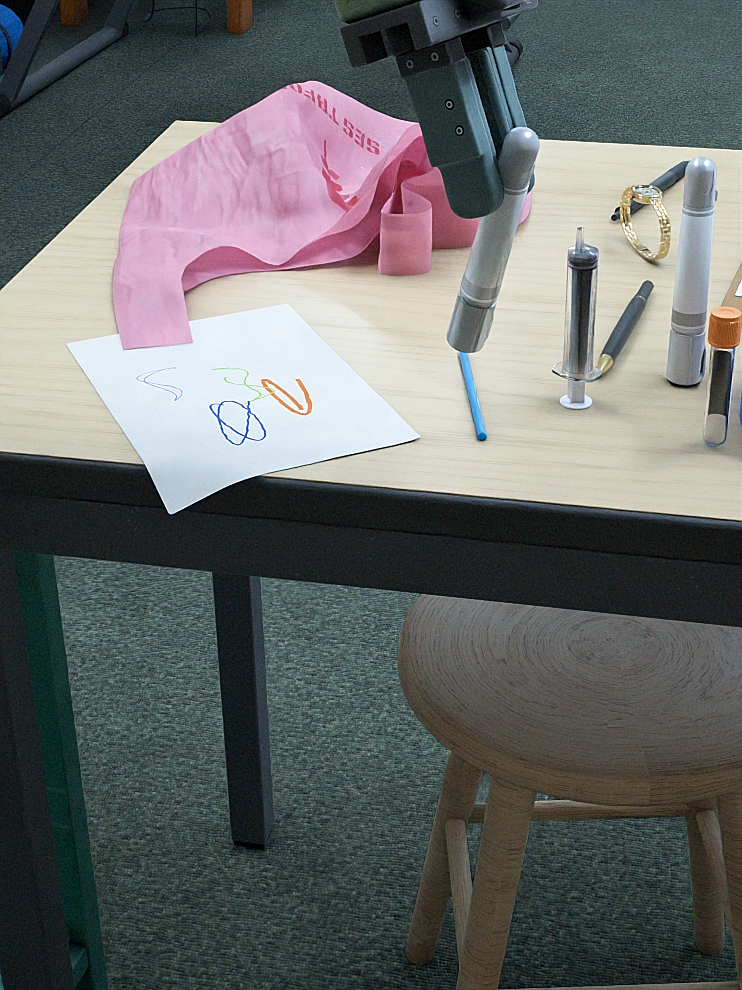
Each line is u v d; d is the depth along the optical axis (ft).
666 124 12.766
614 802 3.817
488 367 3.358
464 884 4.682
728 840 4.153
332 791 6.091
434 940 5.286
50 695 4.408
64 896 4.767
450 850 4.817
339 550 3.165
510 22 12.467
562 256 3.860
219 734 6.389
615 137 12.513
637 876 5.684
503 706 4.024
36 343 3.491
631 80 13.786
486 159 2.633
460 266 3.818
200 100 13.485
